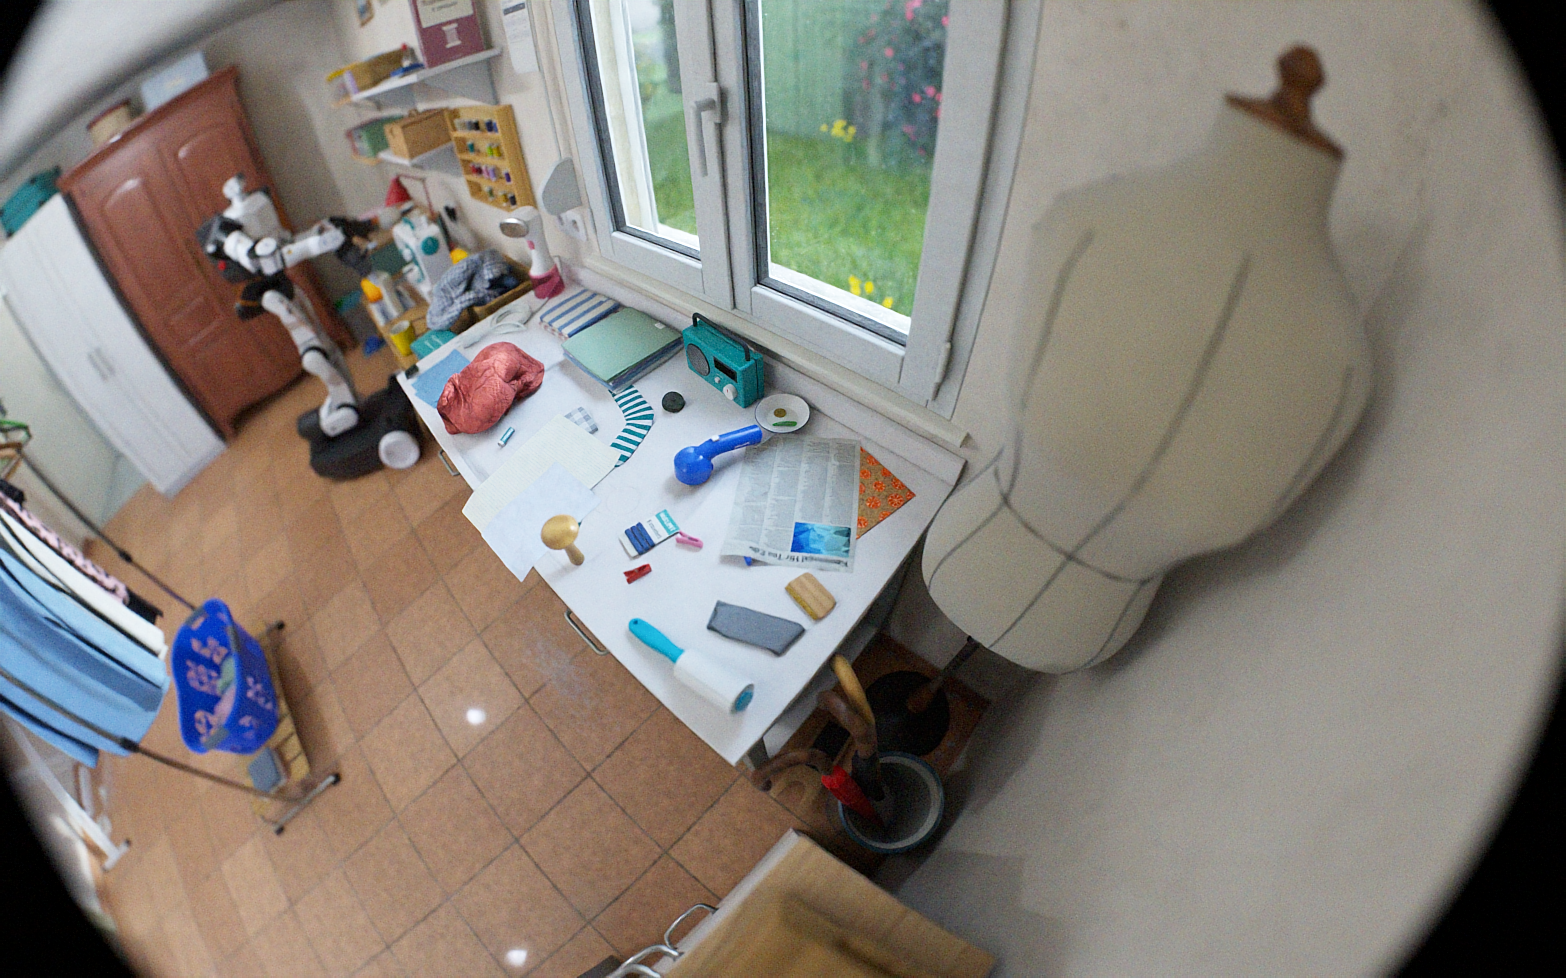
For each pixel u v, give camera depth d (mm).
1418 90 140
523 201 1335
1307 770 161
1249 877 145
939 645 1316
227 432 2214
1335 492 278
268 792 869
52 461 1322
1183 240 270
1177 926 166
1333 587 232
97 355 1268
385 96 1486
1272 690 248
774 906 307
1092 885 294
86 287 1096
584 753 1295
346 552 1762
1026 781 647
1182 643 456
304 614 1534
